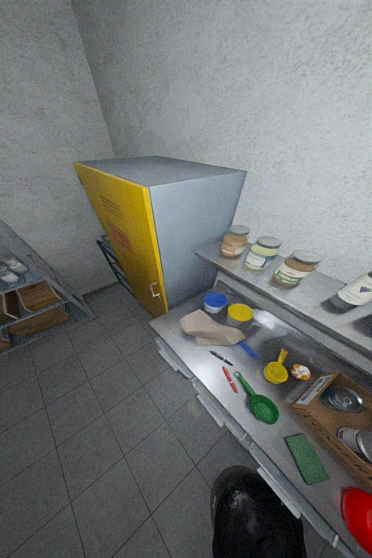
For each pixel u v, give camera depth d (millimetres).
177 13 539
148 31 631
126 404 1376
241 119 577
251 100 529
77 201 1401
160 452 1175
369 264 550
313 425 659
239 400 754
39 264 1583
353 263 581
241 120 579
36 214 1304
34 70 875
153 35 627
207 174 602
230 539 796
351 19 342
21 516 979
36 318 1593
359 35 346
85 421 1295
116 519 974
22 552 897
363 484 579
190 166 720
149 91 774
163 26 587
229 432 1194
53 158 1142
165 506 1009
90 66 956
